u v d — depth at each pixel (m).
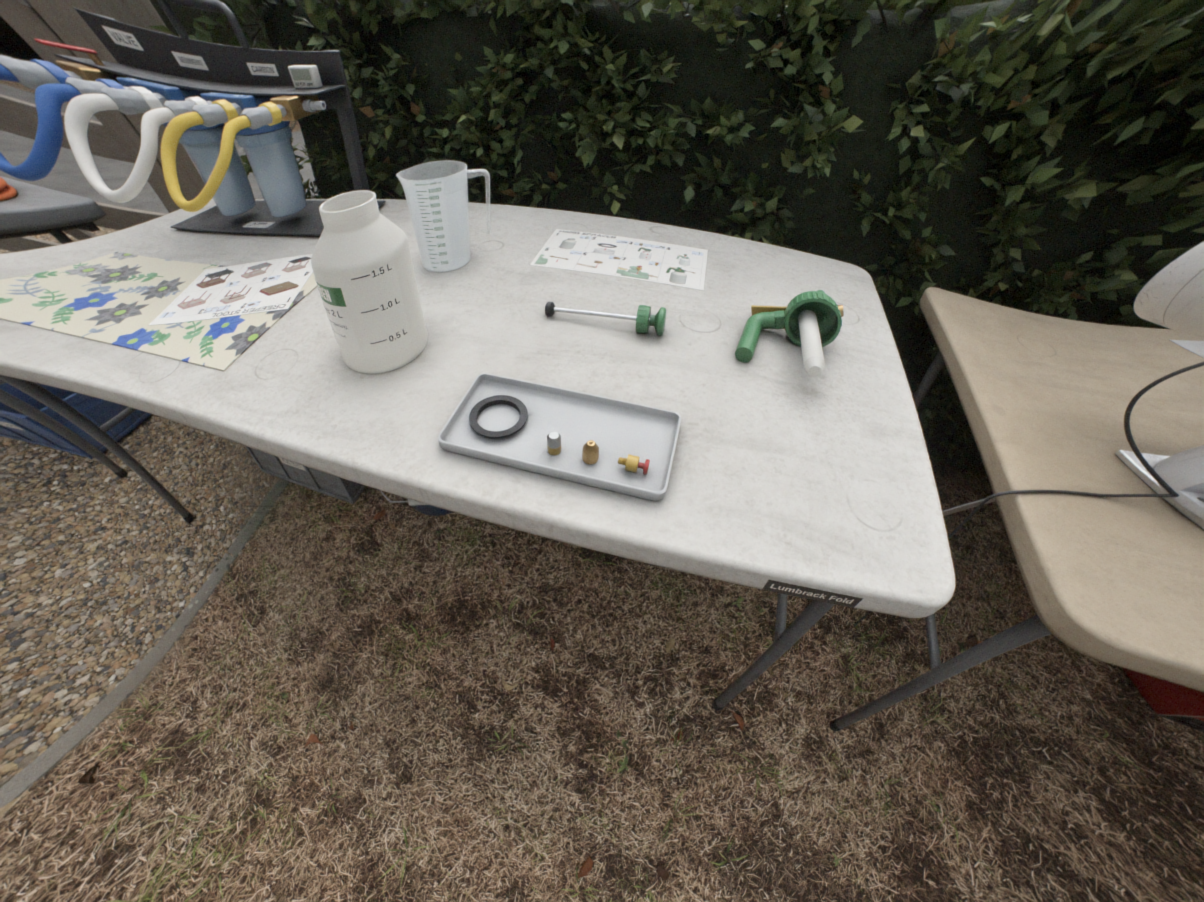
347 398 0.578
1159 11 0.649
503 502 0.482
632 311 0.717
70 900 0.760
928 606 0.411
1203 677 0.374
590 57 0.904
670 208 1.157
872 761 0.910
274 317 0.704
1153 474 0.476
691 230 0.932
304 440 0.529
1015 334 0.755
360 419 0.554
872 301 0.786
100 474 1.380
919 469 0.524
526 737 0.963
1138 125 0.722
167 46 0.816
